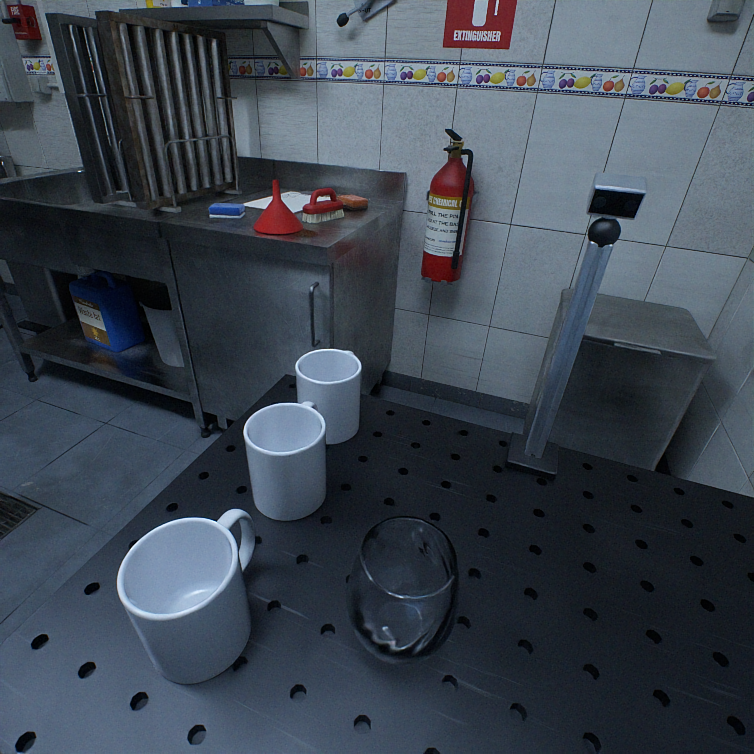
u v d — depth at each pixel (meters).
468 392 2.006
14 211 1.464
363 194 1.689
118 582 0.297
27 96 2.000
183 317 1.483
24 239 1.561
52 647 0.346
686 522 0.487
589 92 1.321
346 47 1.487
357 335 1.514
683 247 1.435
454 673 0.345
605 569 0.429
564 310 1.383
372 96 1.536
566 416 1.407
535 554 0.455
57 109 2.014
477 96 1.428
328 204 1.341
